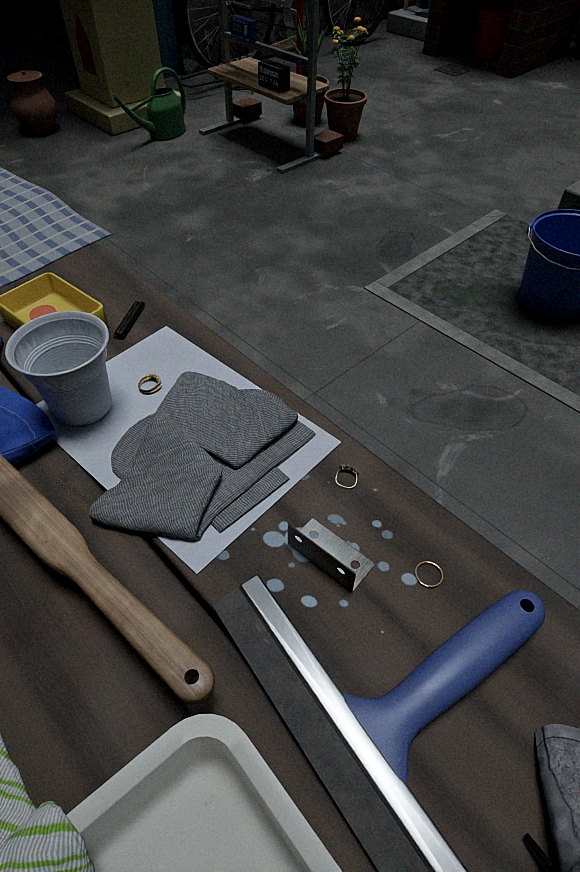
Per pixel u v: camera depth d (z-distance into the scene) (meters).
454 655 0.339
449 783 0.316
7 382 0.532
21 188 0.791
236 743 0.289
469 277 2.071
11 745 0.328
